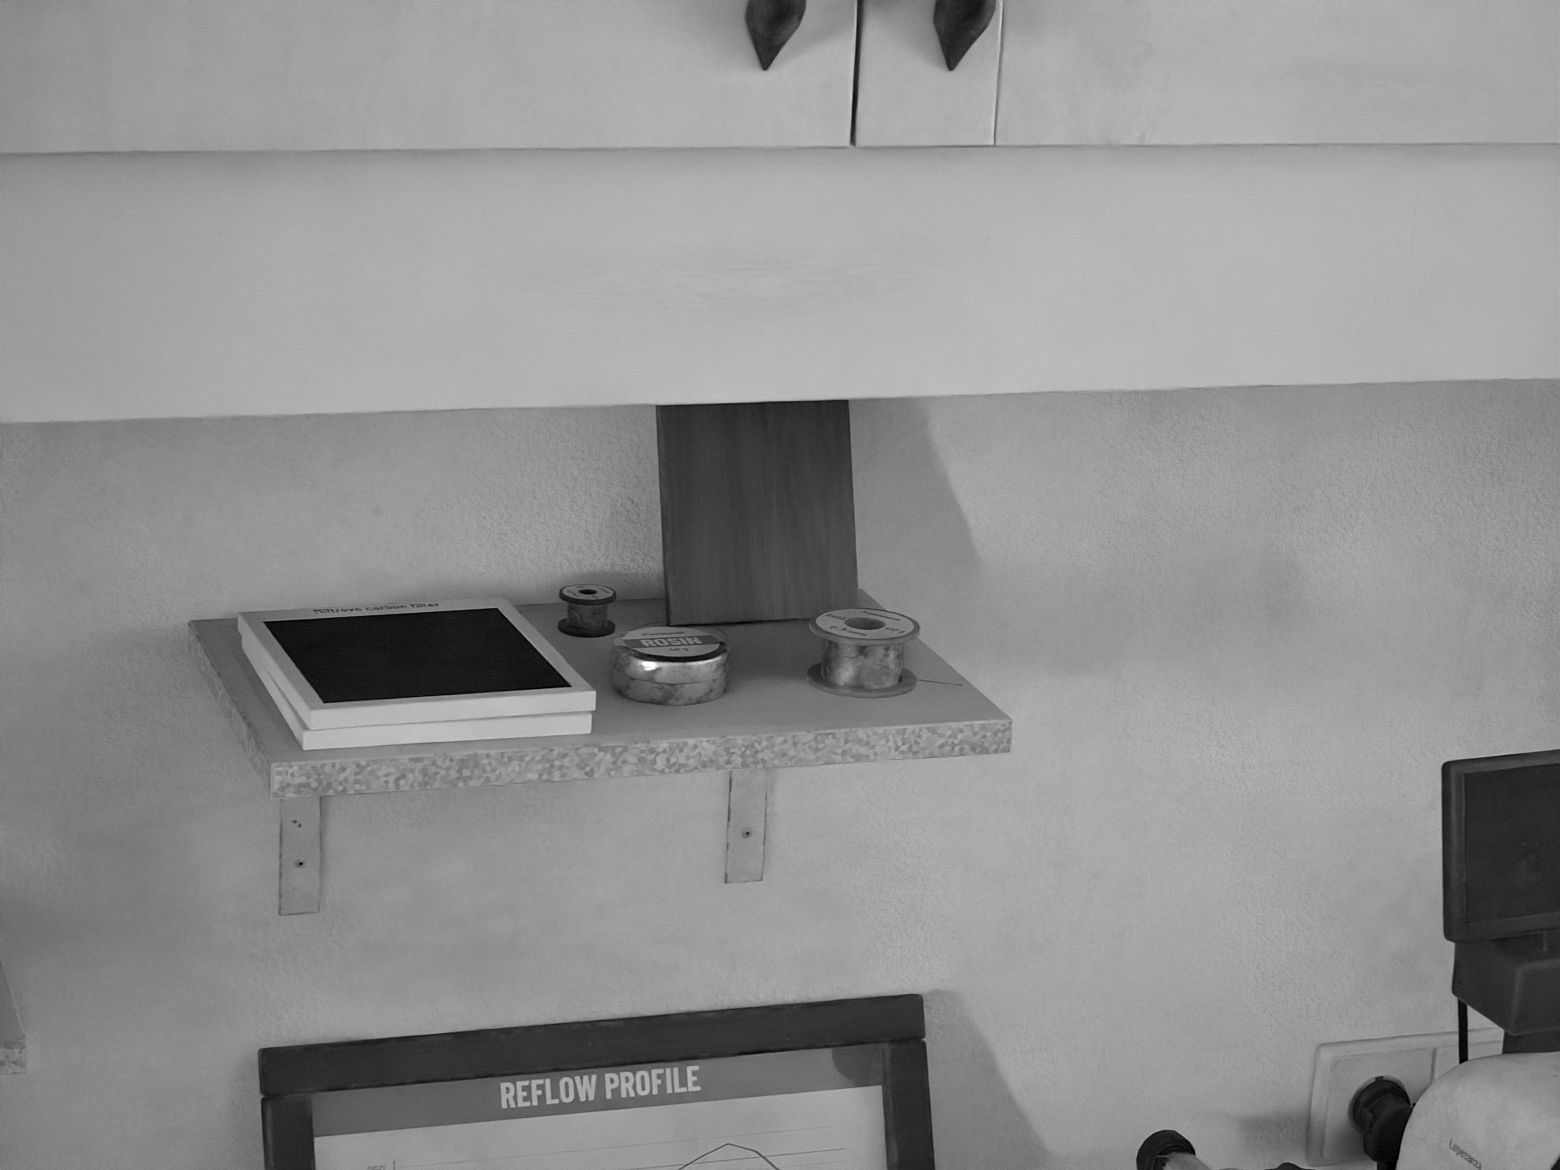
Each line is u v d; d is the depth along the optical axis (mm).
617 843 2030
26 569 1879
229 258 1558
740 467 1949
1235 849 2159
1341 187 1716
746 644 1922
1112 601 2085
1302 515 2108
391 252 1580
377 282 1581
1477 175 1737
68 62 1482
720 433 1946
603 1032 2042
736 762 1786
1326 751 2159
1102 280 1691
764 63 1571
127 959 1958
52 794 1918
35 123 1485
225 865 1961
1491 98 1693
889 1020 2095
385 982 2010
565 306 1612
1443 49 1678
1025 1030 2150
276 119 1516
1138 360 1708
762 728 1795
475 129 1544
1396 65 1673
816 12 1577
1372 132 1679
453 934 2015
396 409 1601
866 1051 2100
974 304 1674
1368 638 2146
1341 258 1727
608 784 2018
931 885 2101
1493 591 2164
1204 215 1697
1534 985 1752
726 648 1838
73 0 1476
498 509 1951
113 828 1934
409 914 2003
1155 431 2062
